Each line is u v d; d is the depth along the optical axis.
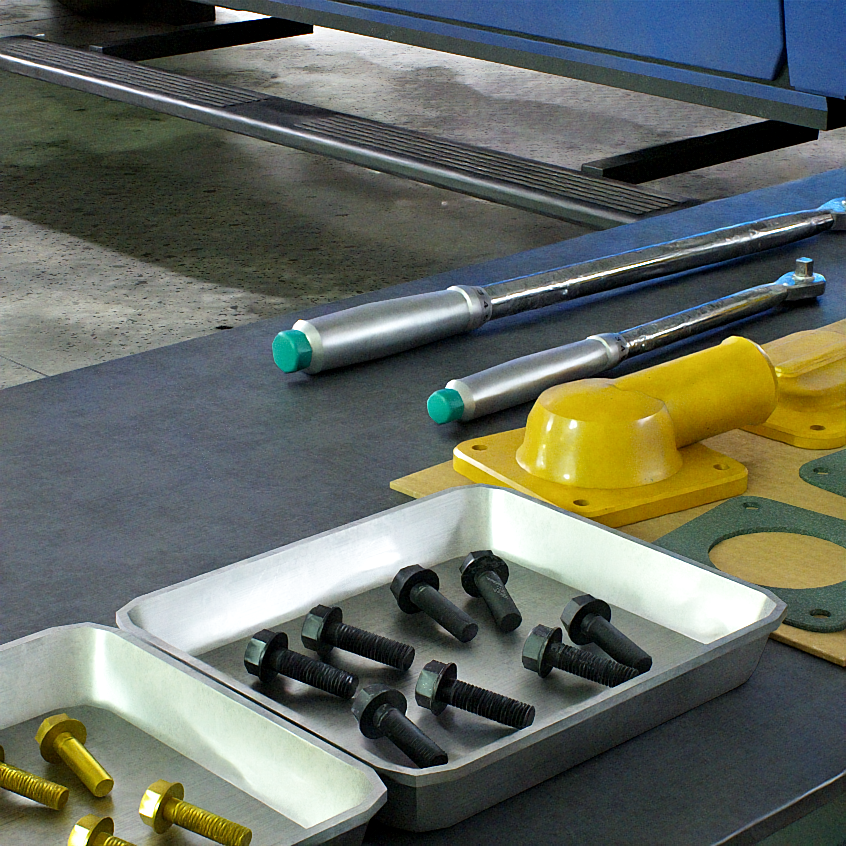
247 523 1.147
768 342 1.432
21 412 1.304
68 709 0.944
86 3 7.445
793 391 1.272
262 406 1.315
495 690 0.962
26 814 0.862
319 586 1.042
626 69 3.476
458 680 0.937
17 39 4.628
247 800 0.873
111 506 1.168
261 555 1.022
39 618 1.038
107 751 0.910
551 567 1.076
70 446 1.251
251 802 0.871
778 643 1.015
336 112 3.967
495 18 3.646
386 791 0.820
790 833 0.944
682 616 1.018
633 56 3.460
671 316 1.418
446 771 0.834
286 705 0.948
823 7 3.120
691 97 3.392
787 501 1.167
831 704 0.959
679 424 1.187
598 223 3.336
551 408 1.168
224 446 1.252
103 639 0.947
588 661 0.960
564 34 3.540
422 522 1.084
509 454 1.197
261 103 4.037
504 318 1.479
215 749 0.895
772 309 1.499
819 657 1.002
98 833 0.820
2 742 0.917
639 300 1.518
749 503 1.158
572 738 0.891
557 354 1.333
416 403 1.320
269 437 1.265
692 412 1.190
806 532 1.123
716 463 1.186
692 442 1.206
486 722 0.934
